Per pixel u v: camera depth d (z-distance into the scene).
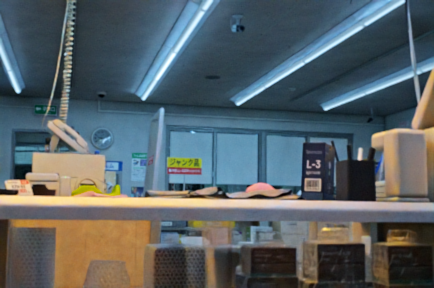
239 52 5.992
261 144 9.228
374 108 9.079
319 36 5.420
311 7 4.660
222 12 4.799
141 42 5.677
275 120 9.259
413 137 1.398
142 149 8.728
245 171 9.138
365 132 9.633
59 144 3.167
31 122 8.386
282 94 8.087
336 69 6.652
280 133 9.362
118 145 8.649
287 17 4.904
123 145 8.667
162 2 4.586
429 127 1.517
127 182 8.628
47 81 7.438
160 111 4.938
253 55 6.100
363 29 5.200
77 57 6.258
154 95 8.257
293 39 5.523
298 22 5.029
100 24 5.143
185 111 8.942
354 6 4.626
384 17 4.877
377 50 5.862
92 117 8.598
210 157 9.057
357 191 1.391
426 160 1.405
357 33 5.317
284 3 4.577
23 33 5.430
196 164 7.077
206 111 9.021
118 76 7.119
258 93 8.032
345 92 7.907
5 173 8.235
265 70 6.736
